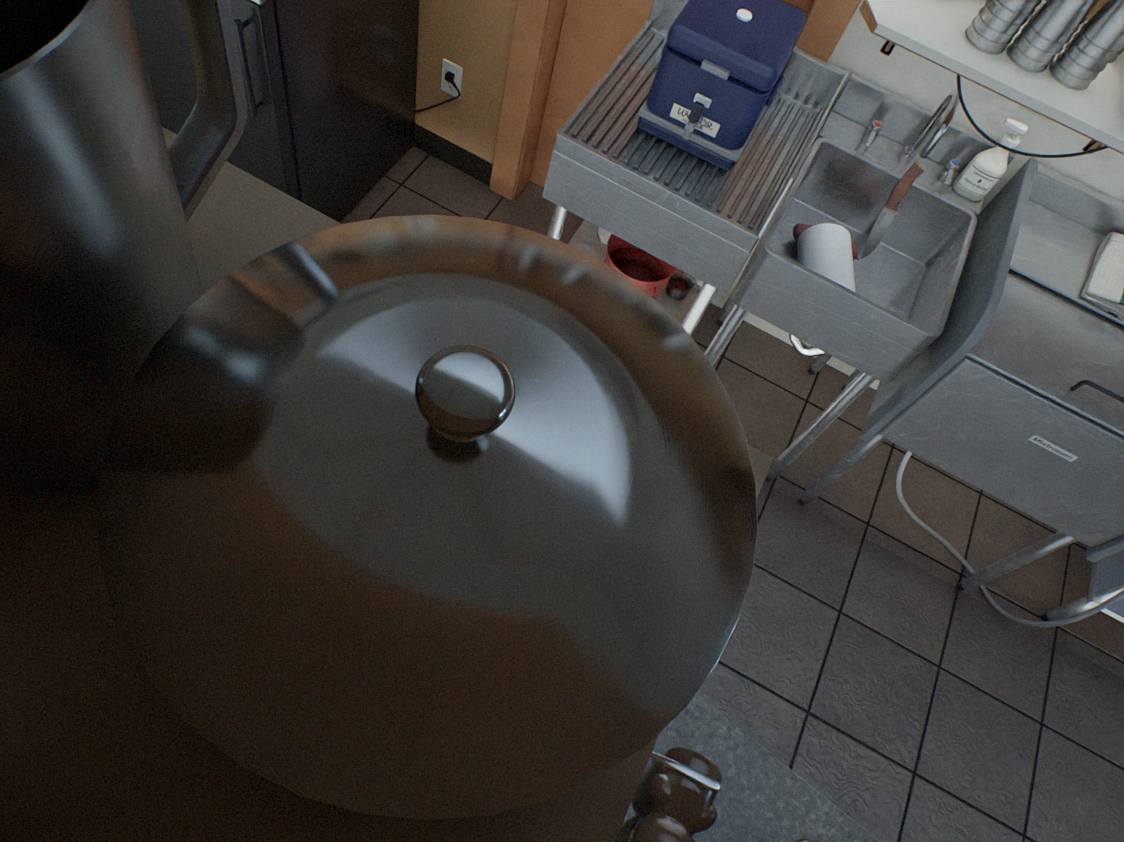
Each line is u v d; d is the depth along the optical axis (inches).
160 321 10.46
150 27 77.55
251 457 8.03
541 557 7.98
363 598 7.56
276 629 7.57
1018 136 73.95
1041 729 88.09
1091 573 89.35
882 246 82.03
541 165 109.37
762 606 88.78
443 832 10.84
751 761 42.20
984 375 66.86
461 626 7.63
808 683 85.57
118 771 10.49
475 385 7.83
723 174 72.29
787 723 83.13
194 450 8.26
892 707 86.04
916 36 59.70
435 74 100.56
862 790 81.34
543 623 7.84
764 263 69.44
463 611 7.65
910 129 76.86
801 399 103.49
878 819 80.28
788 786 41.95
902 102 75.31
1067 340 69.03
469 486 8.12
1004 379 66.31
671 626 8.51
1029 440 69.95
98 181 8.12
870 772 82.35
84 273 8.69
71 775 10.38
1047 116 59.25
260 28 70.75
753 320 107.11
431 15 94.09
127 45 7.99
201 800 10.51
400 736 7.53
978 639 91.76
